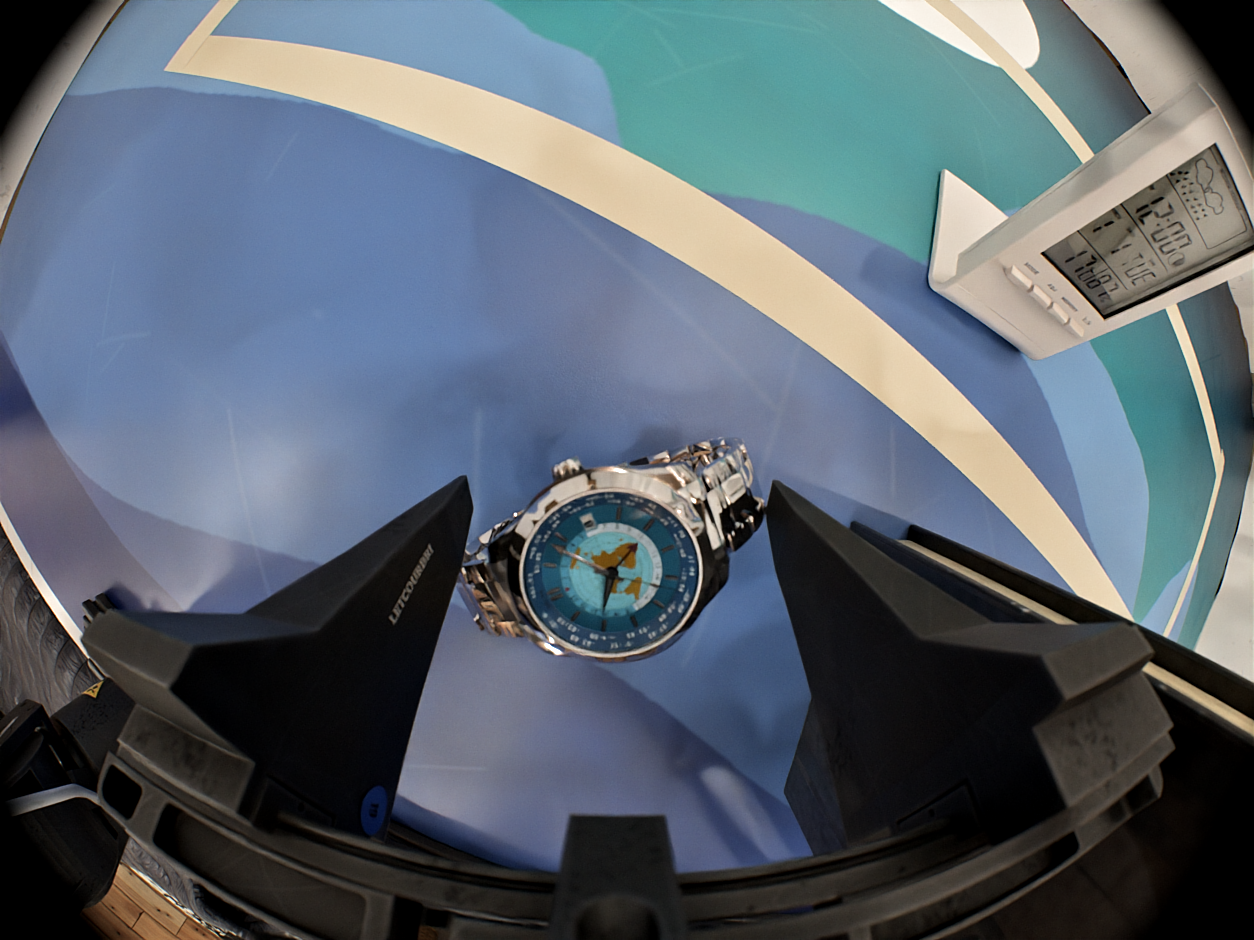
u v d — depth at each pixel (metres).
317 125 0.125
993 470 0.167
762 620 0.167
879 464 0.161
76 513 0.135
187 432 0.139
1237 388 0.195
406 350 0.143
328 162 0.129
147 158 0.112
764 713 0.174
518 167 0.136
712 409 0.154
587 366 0.149
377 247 0.137
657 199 0.142
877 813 0.054
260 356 0.138
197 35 0.098
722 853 0.190
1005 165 0.146
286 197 0.129
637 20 0.128
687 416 0.153
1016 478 0.169
